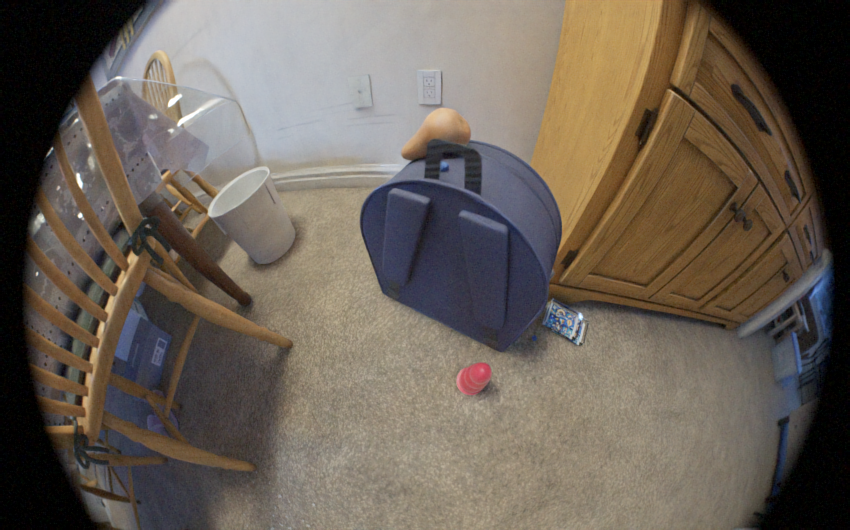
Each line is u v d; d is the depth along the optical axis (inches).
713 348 18.13
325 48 14.92
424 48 15.50
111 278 4.54
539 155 21.98
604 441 15.77
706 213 7.74
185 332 21.95
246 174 22.26
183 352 13.58
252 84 17.23
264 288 25.32
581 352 20.69
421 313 23.25
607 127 8.81
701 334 19.74
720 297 13.31
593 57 7.44
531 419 17.88
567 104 13.33
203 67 11.16
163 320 22.79
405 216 11.68
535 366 20.34
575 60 9.79
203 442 14.97
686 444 12.58
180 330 22.06
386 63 17.36
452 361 20.94
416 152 11.78
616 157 8.96
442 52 15.76
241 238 21.81
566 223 15.84
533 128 21.92
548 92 17.26
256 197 19.71
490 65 16.27
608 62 6.27
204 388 18.39
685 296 16.16
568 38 9.28
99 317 3.12
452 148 8.08
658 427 15.05
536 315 13.55
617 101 7.08
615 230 12.69
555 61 13.63
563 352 20.84
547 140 19.13
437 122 9.37
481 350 21.38
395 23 12.74
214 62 11.41
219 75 13.82
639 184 9.09
